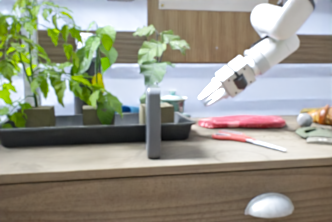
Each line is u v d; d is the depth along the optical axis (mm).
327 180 726
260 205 687
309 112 1132
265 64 943
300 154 733
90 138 815
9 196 614
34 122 847
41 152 746
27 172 612
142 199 659
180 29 1239
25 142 788
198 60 1264
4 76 633
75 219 640
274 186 705
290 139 876
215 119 1071
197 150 765
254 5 1275
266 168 693
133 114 1008
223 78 945
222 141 853
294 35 936
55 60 1188
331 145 811
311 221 731
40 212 627
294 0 843
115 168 638
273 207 684
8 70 636
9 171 616
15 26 740
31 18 851
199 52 1261
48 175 618
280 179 706
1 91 906
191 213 680
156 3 1213
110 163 665
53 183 625
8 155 722
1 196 612
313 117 1105
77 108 1041
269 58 940
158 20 1221
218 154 732
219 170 675
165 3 1216
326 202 732
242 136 859
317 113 1096
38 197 623
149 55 821
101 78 914
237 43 1283
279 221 717
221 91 991
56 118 966
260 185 699
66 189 631
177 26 1236
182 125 841
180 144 821
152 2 1210
